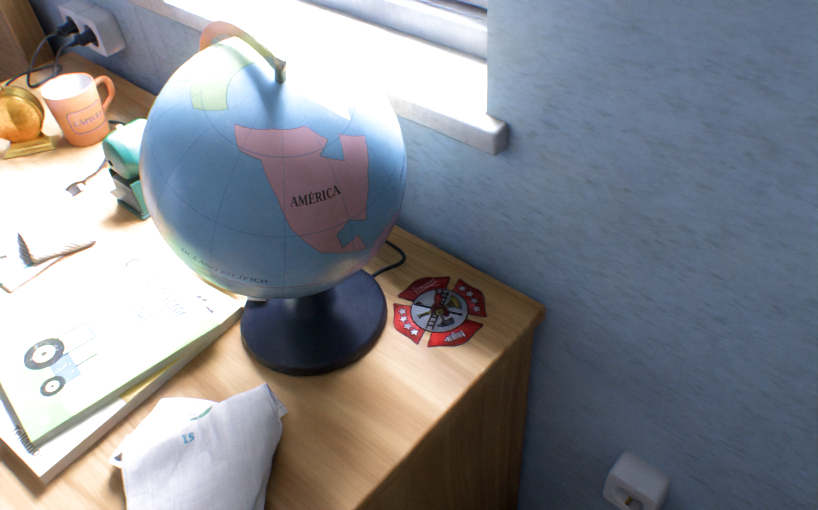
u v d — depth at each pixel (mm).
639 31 536
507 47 635
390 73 777
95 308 803
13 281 882
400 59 799
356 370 739
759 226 560
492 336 757
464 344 753
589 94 601
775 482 717
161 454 655
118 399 718
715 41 499
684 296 658
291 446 678
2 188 1044
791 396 638
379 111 590
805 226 533
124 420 717
